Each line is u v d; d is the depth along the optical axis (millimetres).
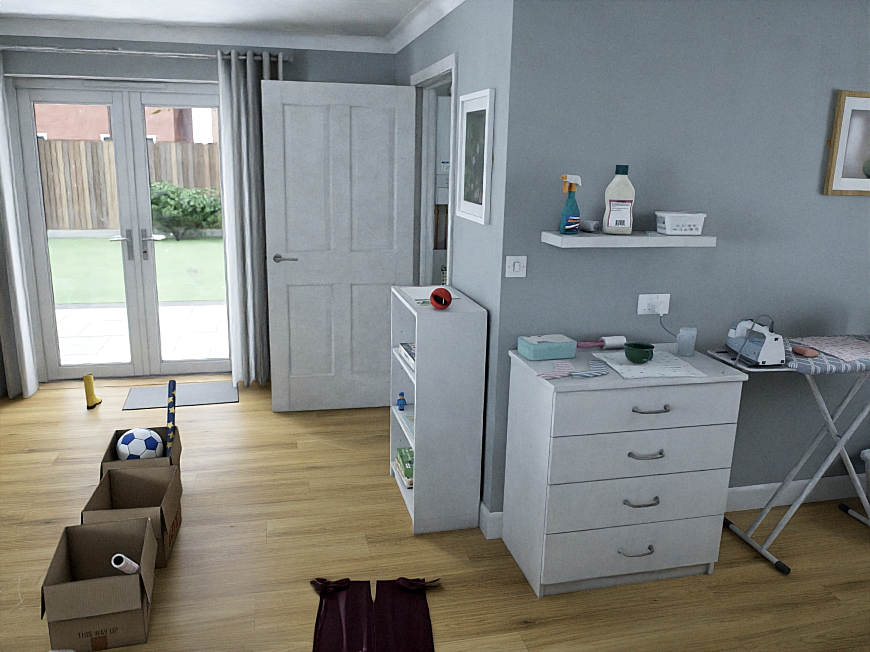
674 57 2713
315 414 4434
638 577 2720
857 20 2860
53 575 2301
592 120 2696
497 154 2751
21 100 4477
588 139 2711
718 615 2535
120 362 5037
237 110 4450
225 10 3861
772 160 2922
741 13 2734
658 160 2801
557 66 2614
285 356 4356
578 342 2912
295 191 4135
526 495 2710
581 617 2513
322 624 2440
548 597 2626
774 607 2585
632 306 2931
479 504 3112
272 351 4331
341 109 4077
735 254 2988
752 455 3270
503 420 2917
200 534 3003
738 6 2724
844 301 3184
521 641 2380
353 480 3544
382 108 4135
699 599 2628
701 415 2566
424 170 4303
